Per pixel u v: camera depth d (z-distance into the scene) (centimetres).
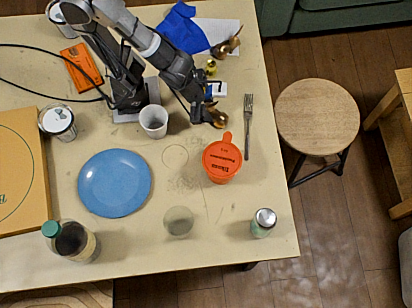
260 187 115.9
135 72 110.0
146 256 109.9
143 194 114.0
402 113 188.6
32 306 134.3
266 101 124.6
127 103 119.4
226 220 112.9
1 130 116.9
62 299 134.9
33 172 112.9
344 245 184.0
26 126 117.2
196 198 114.9
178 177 116.9
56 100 124.8
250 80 126.9
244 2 136.2
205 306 175.9
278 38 218.9
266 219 99.6
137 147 119.9
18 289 107.4
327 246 183.9
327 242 184.4
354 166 195.9
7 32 132.4
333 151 149.3
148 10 135.2
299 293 177.5
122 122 121.6
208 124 122.2
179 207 114.1
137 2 226.4
